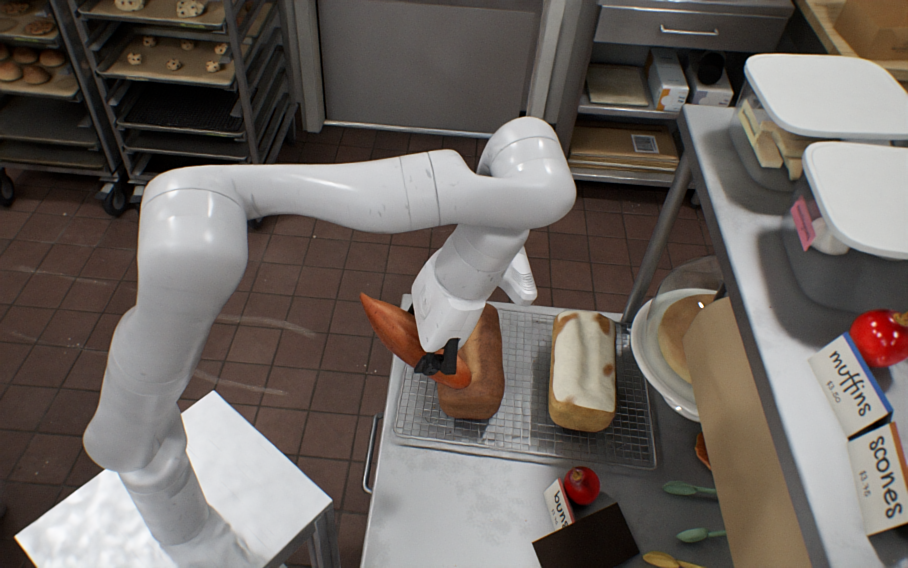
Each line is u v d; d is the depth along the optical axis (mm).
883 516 554
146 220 596
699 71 2585
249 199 640
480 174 681
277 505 1151
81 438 2096
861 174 736
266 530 1121
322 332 2417
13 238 2678
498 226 649
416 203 613
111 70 2377
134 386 743
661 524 1039
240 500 1154
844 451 613
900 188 722
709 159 910
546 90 2998
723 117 982
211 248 578
